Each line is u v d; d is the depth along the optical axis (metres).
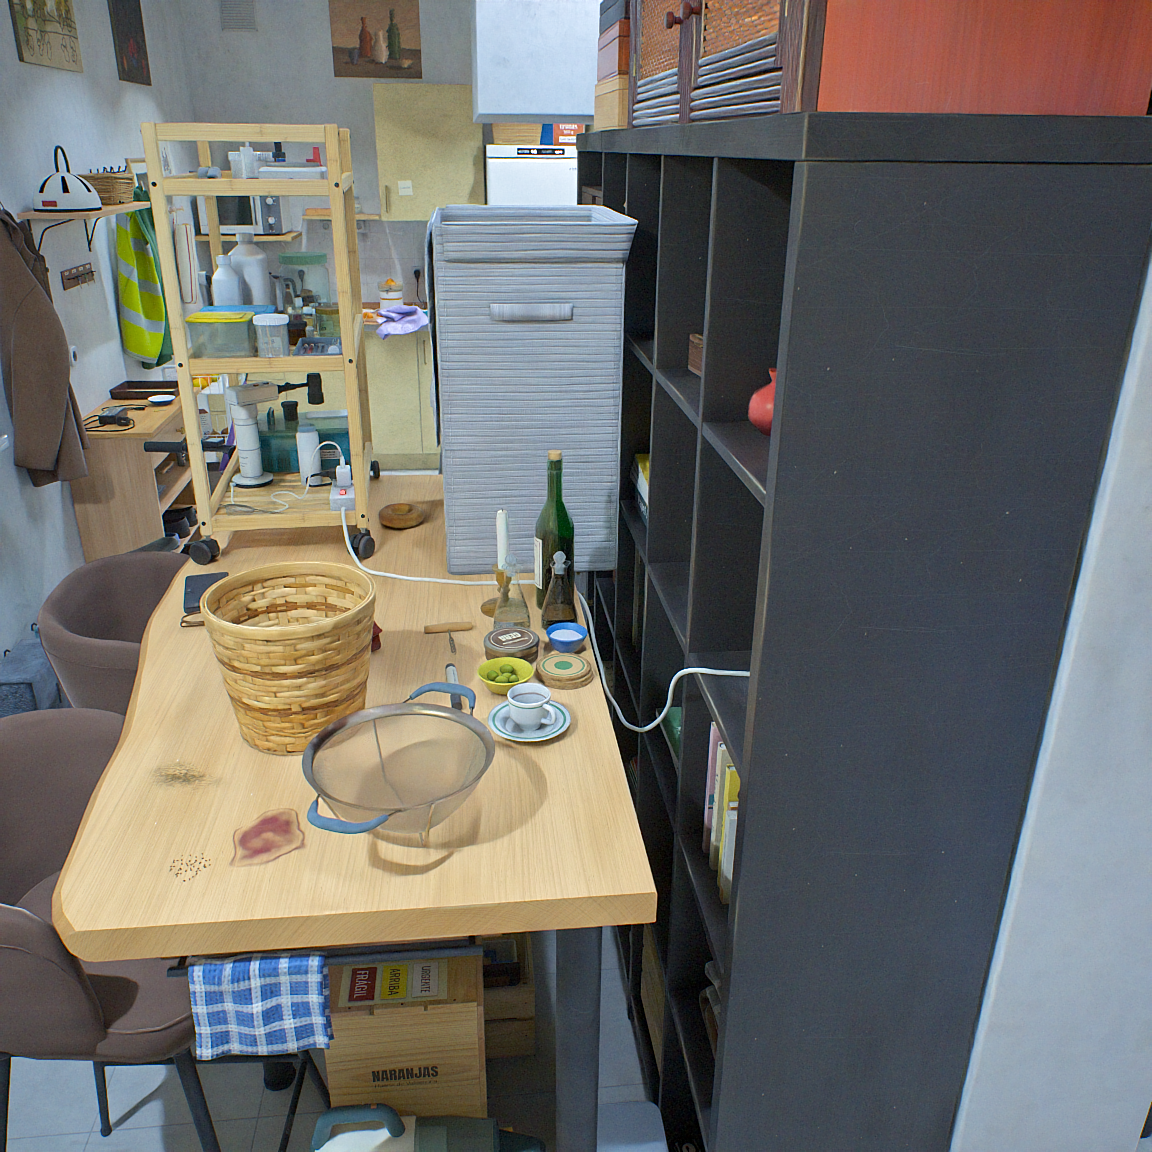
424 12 5.682
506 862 1.213
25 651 3.198
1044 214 0.976
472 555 2.006
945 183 0.954
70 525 3.787
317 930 1.134
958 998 1.388
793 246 0.974
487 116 2.702
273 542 2.177
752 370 1.365
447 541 1.993
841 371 1.016
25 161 3.502
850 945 1.327
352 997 1.590
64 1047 1.352
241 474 2.291
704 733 1.589
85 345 3.997
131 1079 2.147
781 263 1.313
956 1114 1.496
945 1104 1.472
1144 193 0.978
